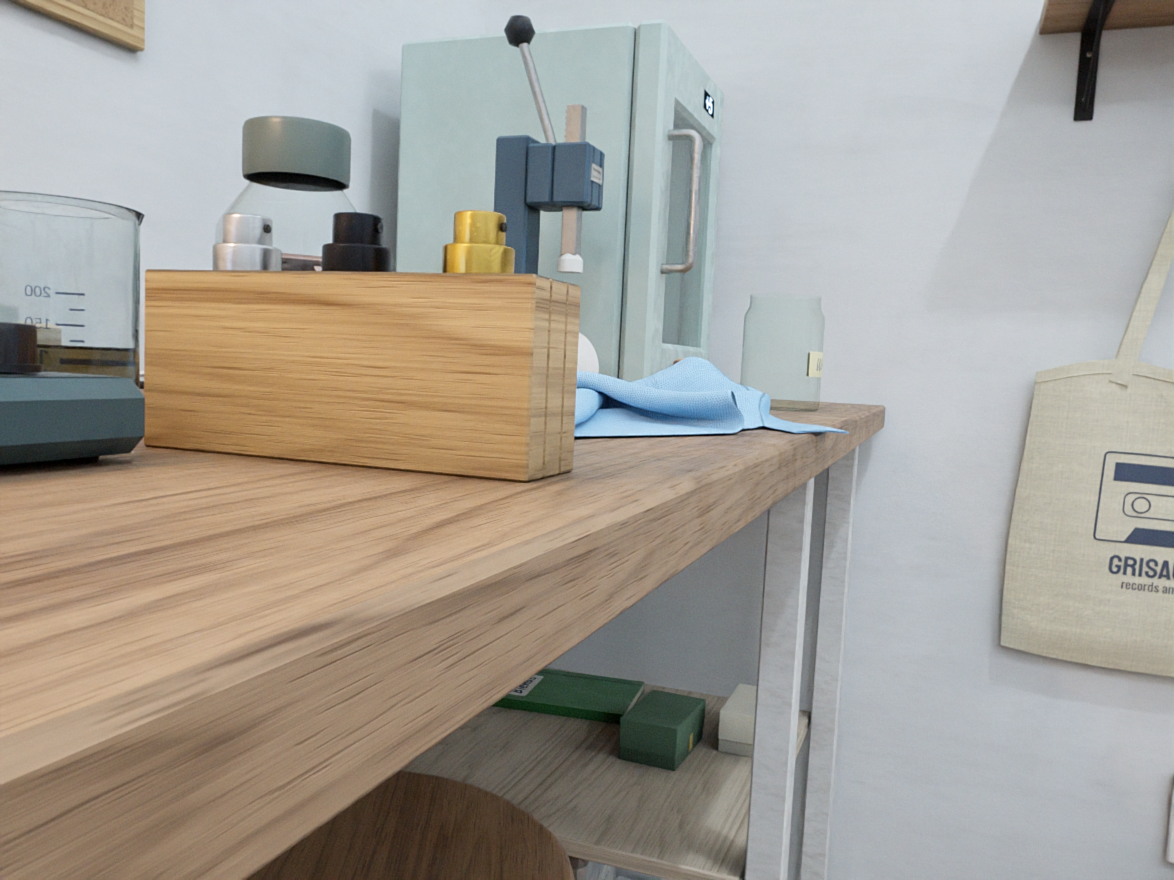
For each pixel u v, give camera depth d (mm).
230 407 338
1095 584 1200
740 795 1064
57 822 95
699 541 342
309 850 621
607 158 1084
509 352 299
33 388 269
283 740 128
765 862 879
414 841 638
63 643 121
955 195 1263
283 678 127
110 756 101
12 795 90
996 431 1265
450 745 1164
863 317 1314
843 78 1302
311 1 1093
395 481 290
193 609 140
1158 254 1161
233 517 216
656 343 1105
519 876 597
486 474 304
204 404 342
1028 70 1222
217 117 970
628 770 1116
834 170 1314
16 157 769
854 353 1322
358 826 655
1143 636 1189
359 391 319
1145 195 1186
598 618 245
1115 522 1189
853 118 1301
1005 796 1292
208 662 117
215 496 245
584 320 1108
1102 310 1211
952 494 1289
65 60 804
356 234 330
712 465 383
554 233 1113
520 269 964
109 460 309
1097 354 1217
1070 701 1255
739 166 1360
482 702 184
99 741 99
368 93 1209
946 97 1258
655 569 291
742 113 1353
